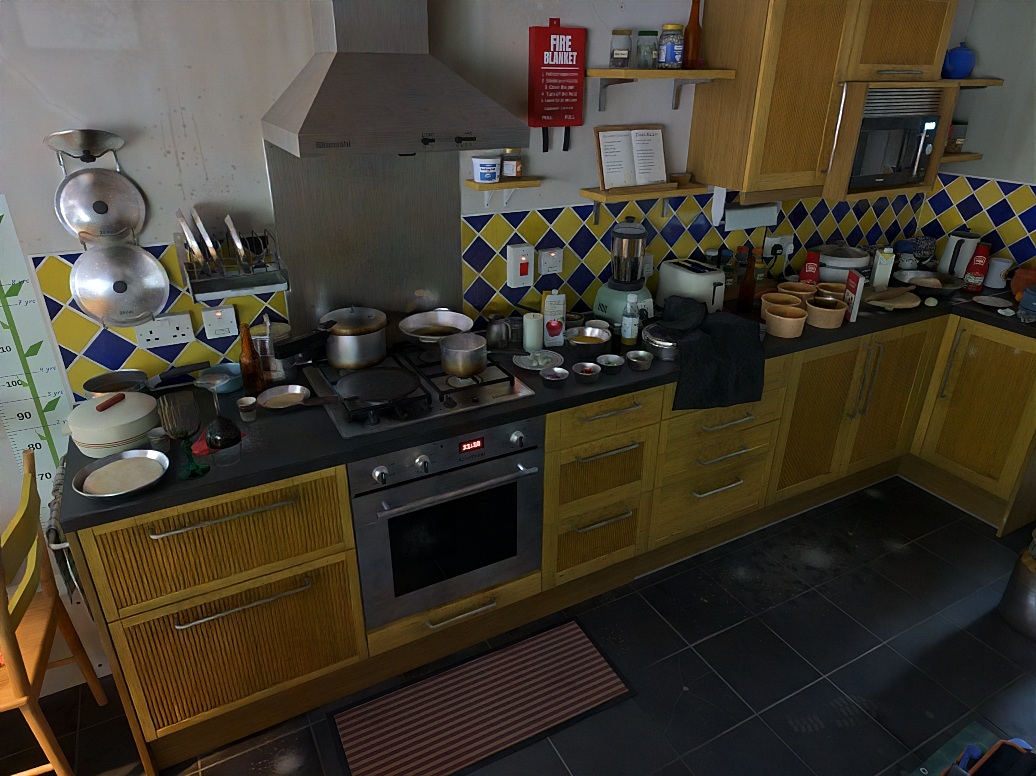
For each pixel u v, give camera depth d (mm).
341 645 1986
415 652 2210
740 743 2004
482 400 1987
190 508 1606
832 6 2324
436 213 2252
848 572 2690
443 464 1913
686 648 2330
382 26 1754
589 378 2095
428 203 2226
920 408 3083
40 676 1700
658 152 2487
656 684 2192
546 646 2322
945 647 2347
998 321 2722
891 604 2532
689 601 2533
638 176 2451
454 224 2297
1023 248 3141
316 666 1969
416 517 1939
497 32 2135
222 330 2033
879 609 2508
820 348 2554
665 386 2227
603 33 2308
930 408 3055
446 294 2382
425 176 2187
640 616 2461
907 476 3287
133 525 1556
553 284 2587
